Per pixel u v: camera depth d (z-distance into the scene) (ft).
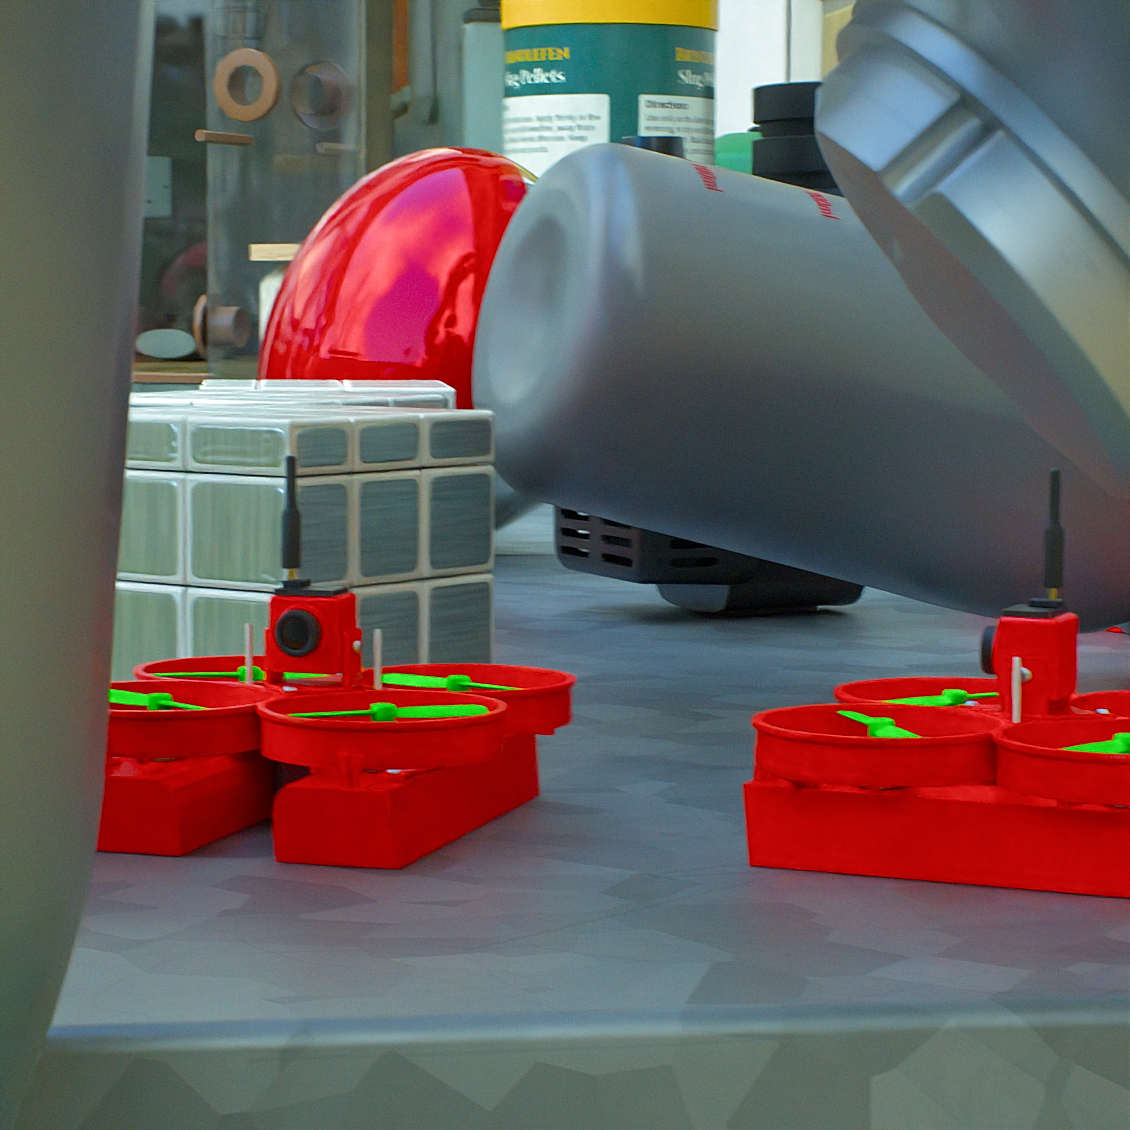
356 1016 1.143
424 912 1.333
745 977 1.210
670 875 1.420
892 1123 1.165
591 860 1.456
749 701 2.020
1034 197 1.038
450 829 1.499
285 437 1.737
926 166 1.059
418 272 2.946
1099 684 2.117
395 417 1.809
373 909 1.339
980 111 1.049
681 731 1.882
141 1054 1.124
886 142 1.058
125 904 1.347
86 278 0.837
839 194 3.998
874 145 1.059
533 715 1.548
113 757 1.495
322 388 2.300
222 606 1.773
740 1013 1.158
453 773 1.510
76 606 0.849
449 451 1.850
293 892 1.375
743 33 6.435
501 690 1.538
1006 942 1.278
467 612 1.872
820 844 1.428
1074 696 1.527
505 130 3.894
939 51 1.055
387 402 2.095
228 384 2.357
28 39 0.800
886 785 1.384
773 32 6.443
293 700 1.512
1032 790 1.361
